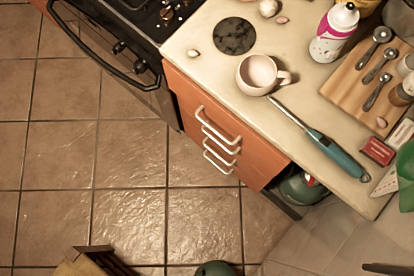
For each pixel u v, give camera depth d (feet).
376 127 2.578
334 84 2.670
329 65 2.762
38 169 5.571
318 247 3.232
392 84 2.667
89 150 5.649
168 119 4.814
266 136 2.626
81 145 5.671
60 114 5.813
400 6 2.597
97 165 5.583
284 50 2.799
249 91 2.542
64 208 5.408
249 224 5.330
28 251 5.241
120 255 5.222
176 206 5.406
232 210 5.386
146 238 5.284
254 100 2.688
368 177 2.527
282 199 5.069
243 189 5.470
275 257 4.643
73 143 5.681
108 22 3.416
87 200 5.438
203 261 5.194
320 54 2.647
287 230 5.306
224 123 3.121
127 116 5.799
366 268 1.849
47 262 5.199
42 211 5.397
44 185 5.504
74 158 5.615
